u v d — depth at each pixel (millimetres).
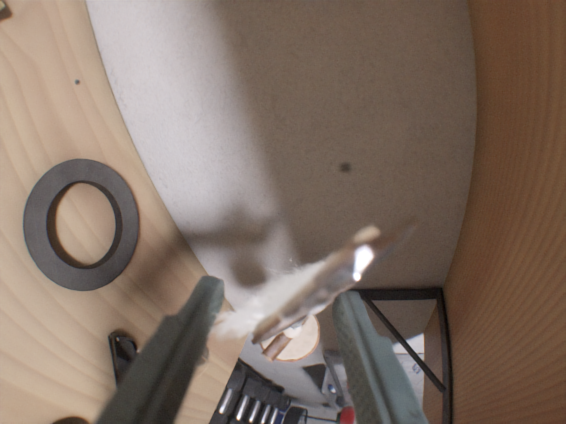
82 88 184
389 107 169
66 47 148
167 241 327
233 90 198
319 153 214
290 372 749
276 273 348
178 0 149
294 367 681
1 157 104
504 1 55
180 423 264
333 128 195
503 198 113
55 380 120
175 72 199
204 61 186
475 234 164
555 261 58
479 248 154
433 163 182
